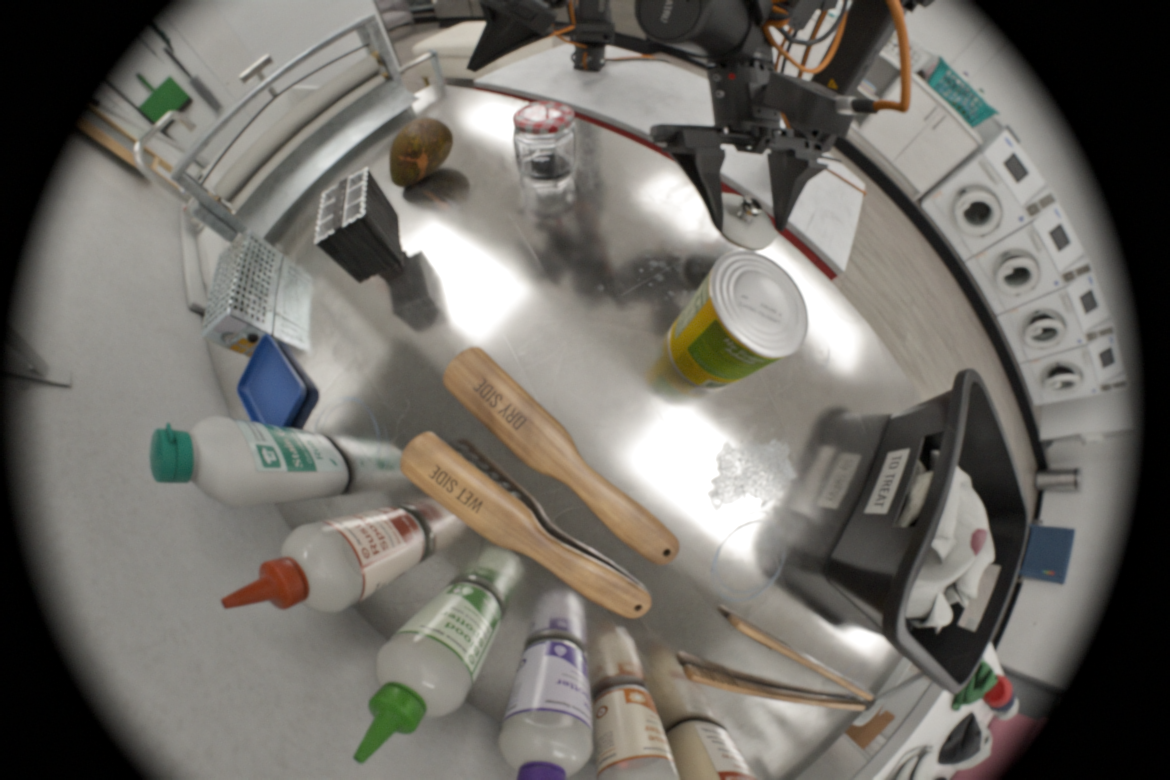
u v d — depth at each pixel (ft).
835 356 0.913
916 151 3.198
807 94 0.278
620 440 0.873
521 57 4.114
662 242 0.971
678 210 0.996
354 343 0.923
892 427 0.823
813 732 0.645
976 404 0.507
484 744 0.587
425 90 1.200
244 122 2.456
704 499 0.846
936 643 0.518
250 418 0.826
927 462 0.828
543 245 0.968
